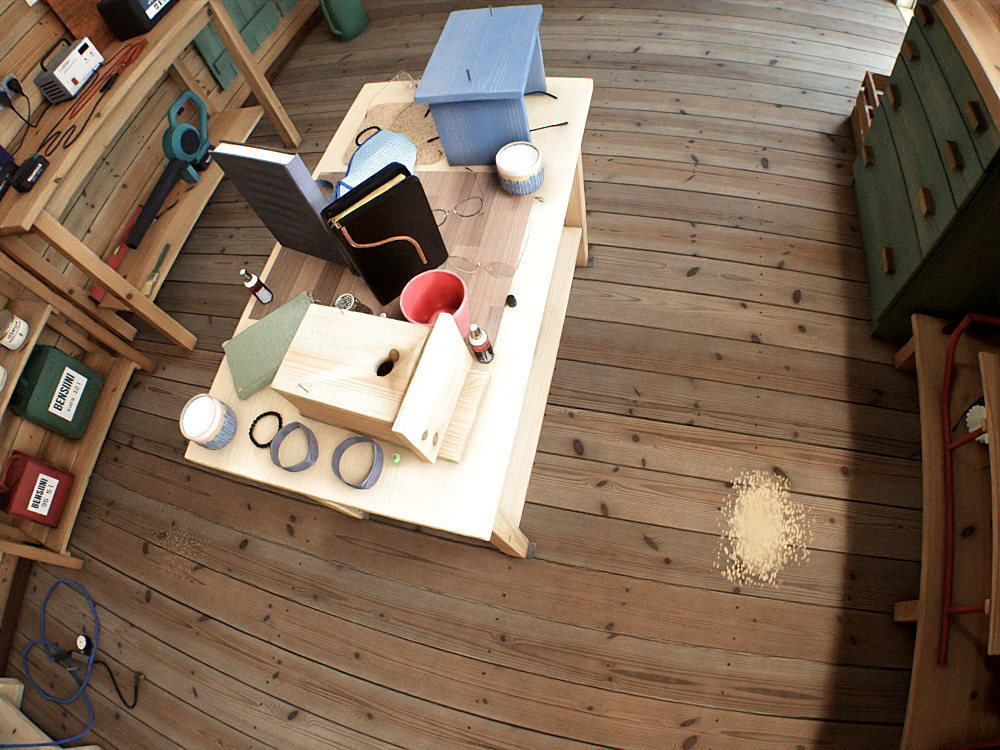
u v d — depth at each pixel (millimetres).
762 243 1633
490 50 915
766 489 1333
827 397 1395
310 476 862
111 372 1789
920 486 1238
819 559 1233
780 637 1178
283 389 773
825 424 1367
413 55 2421
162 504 1654
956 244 997
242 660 1396
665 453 1429
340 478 822
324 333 800
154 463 1727
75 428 1654
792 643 1165
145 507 1663
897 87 1188
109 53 1479
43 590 1608
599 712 1195
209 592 1499
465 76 891
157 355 1930
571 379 1567
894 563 1180
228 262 2049
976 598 941
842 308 1491
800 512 1291
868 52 1949
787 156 1762
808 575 1223
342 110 2329
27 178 1149
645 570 1317
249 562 1516
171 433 1764
